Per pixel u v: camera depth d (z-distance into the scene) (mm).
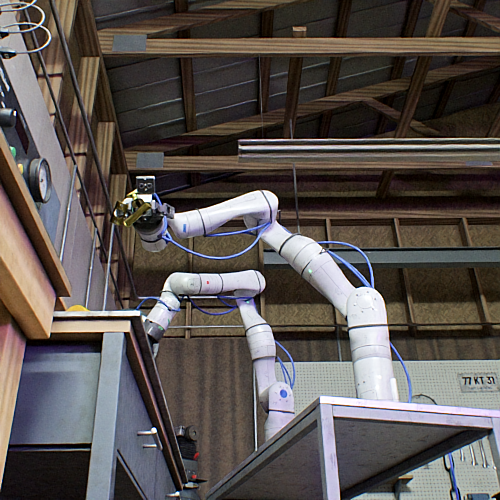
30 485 1405
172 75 4980
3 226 872
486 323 5185
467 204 6020
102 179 3934
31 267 992
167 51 4260
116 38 4323
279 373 4979
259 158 3904
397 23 5342
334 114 6040
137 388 1472
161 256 5706
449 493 4518
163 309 2054
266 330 2243
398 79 5849
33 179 982
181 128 5501
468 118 6594
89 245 3807
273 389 2128
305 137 6186
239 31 4847
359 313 1557
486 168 5326
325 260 1676
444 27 5576
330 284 1669
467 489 4533
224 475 4599
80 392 1214
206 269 5639
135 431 1437
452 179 6175
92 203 4302
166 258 5696
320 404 1276
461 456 4653
